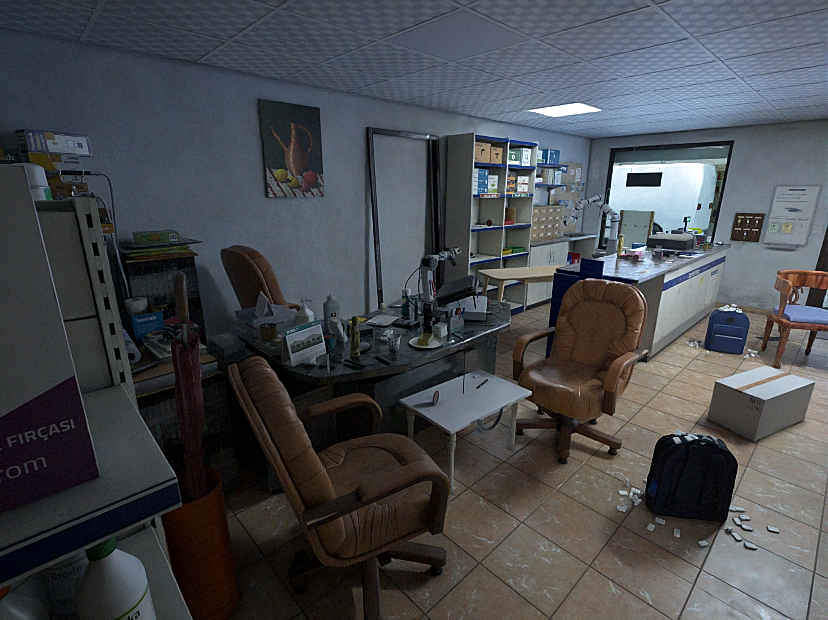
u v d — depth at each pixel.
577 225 6.888
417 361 2.133
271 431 1.200
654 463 2.111
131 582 0.579
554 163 5.552
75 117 2.381
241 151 3.036
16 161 2.084
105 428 0.659
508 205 5.392
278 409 1.220
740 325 4.066
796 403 2.822
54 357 0.488
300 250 3.525
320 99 3.369
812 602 1.644
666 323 4.004
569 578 1.742
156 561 0.818
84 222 0.721
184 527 1.398
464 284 2.849
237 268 2.755
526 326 4.958
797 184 4.998
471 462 2.480
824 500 2.189
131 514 0.519
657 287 3.711
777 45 2.355
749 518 2.050
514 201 5.317
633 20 2.017
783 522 2.040
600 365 2.700
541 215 5.574
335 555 1.432
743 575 1.758
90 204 0.721
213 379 2.038
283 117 3.174
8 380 0.464
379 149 3.865
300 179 3.371
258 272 2.625
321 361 2.096
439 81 3.166
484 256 4.966
